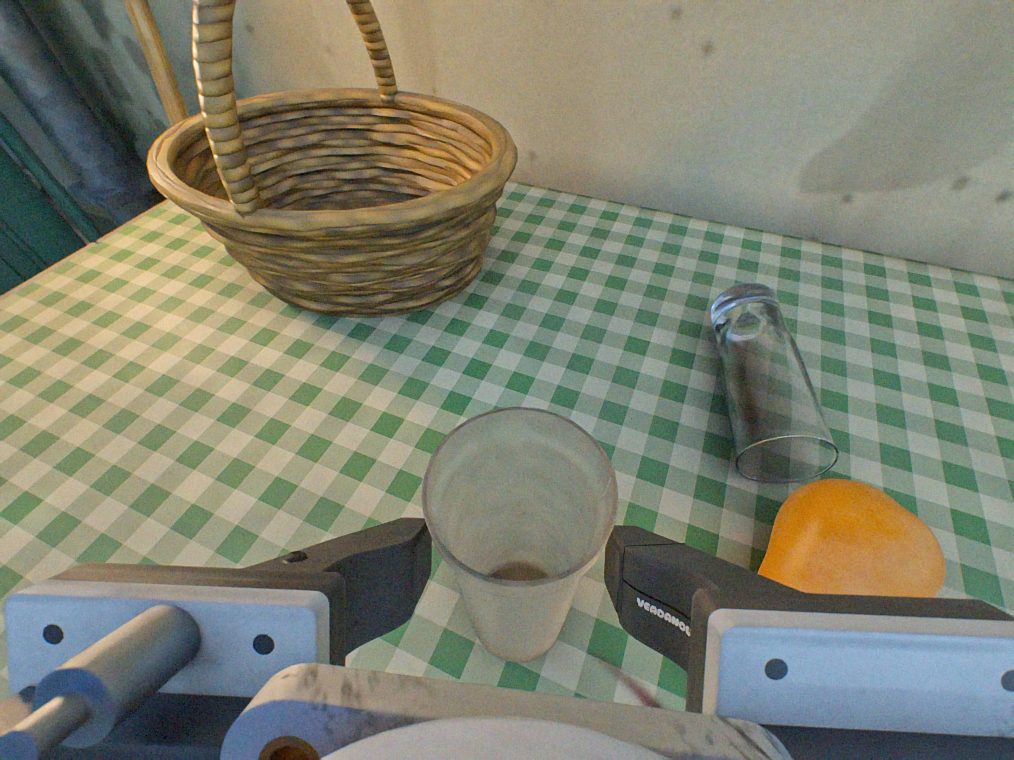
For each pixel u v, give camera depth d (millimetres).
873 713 56
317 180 462
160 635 54
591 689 216
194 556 259
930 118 376
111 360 356
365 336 369
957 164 391
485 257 433
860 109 389
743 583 91
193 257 441
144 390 337
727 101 423
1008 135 365
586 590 244
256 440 308
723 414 315
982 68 344
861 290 394
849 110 393
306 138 438
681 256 429
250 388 336
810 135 416
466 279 396
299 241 304
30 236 1057
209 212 295
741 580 92
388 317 382
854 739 55
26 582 252
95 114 799
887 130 393
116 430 315
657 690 216
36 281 421
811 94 395
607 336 364
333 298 361
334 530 267
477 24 458
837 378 333
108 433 313
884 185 422
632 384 333
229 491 284
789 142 427
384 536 115
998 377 331
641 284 404
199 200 297
